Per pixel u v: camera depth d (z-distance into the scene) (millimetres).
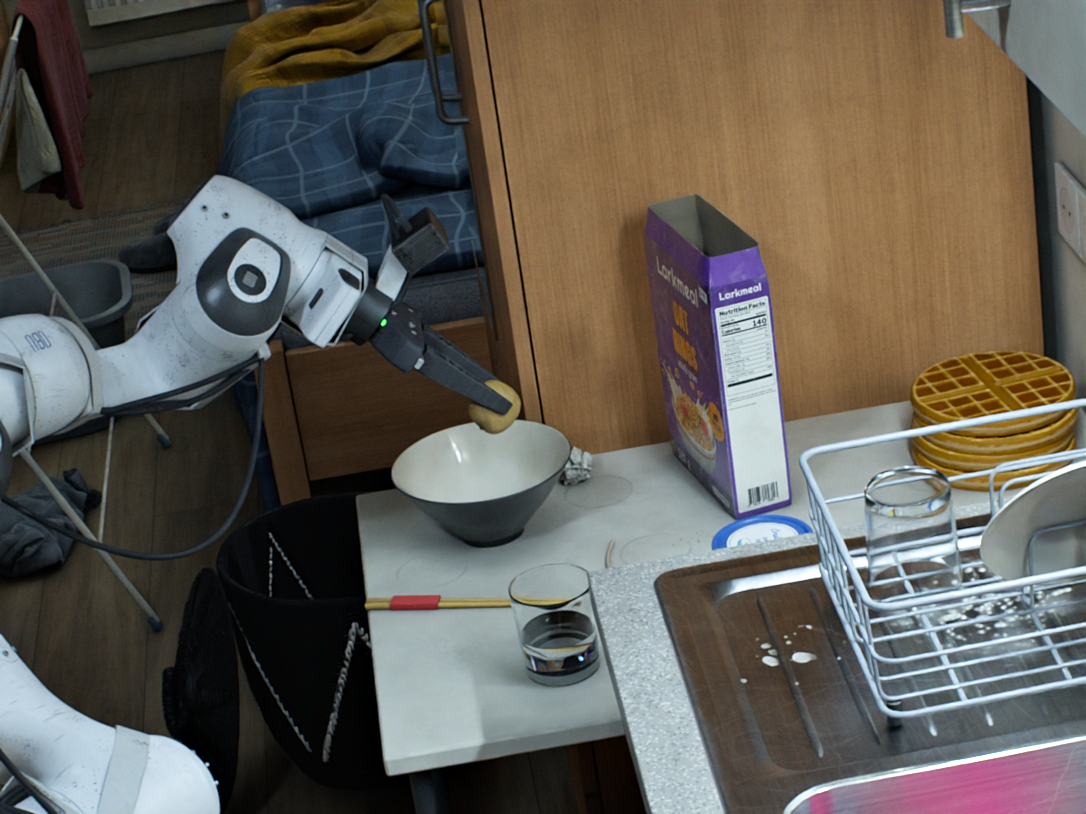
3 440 2017
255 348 2344
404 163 4189
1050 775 1941
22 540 4350
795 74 2738
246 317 2303
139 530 4487
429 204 4145
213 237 2337
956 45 2747
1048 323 2979
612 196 2773
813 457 2780
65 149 3885
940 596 1906
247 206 2364
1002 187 2828
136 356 2366
